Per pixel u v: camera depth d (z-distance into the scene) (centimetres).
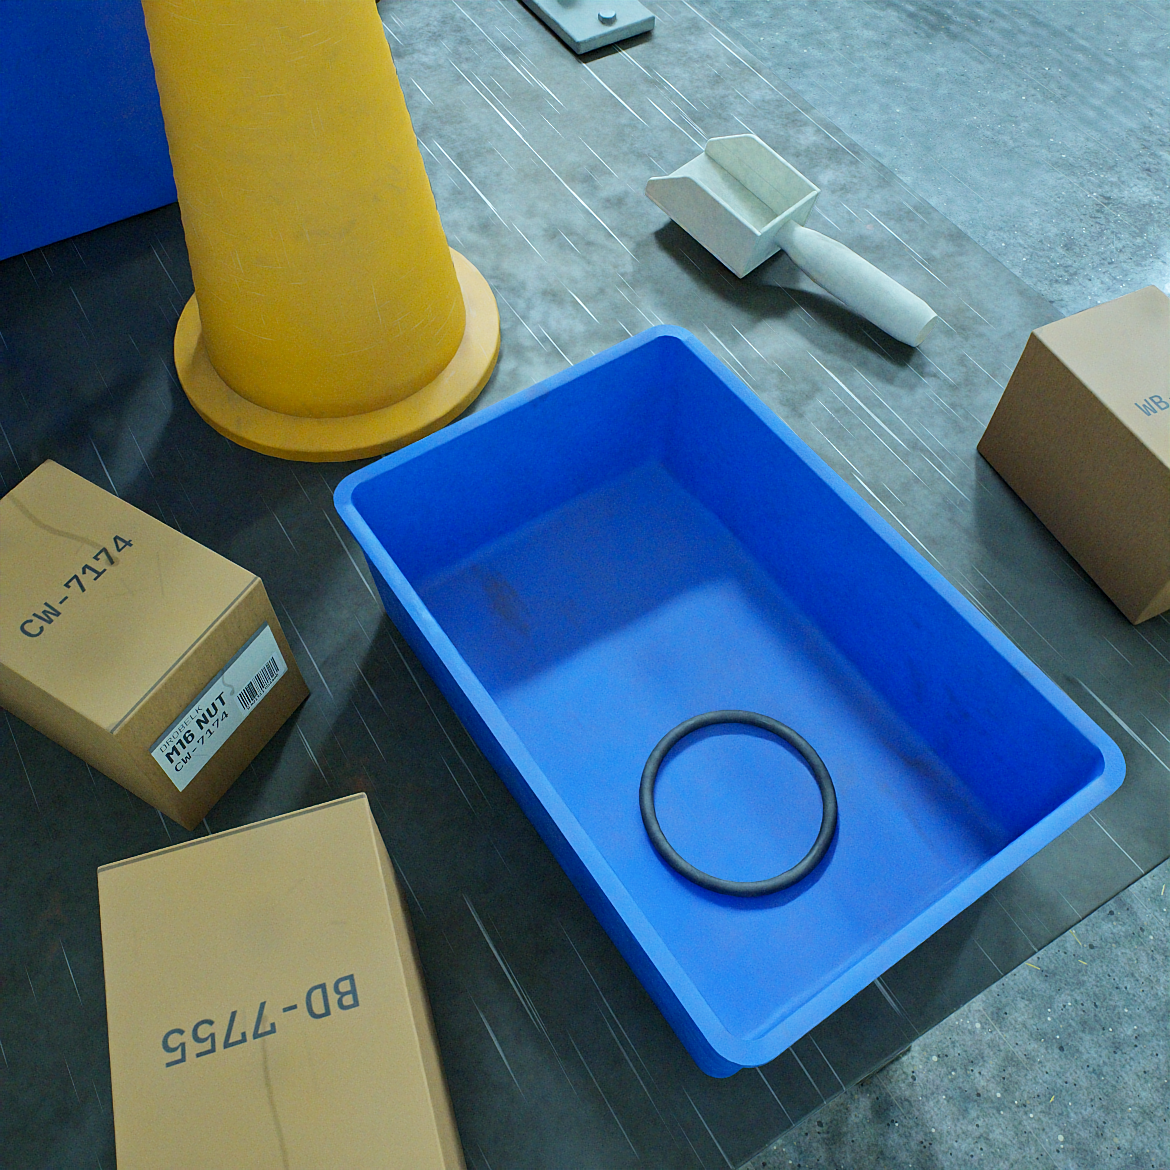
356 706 48.1
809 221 66.4
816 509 45.9
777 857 44.2
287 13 41.4
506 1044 40.6
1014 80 238.2
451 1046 40.5
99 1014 41.0
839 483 44.4
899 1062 129.2
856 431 57.2
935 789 45.9
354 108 45.3
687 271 63.8
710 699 48.1
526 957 42.3
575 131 71.0
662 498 54.2
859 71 239.6
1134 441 46.6
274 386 54.4
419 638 44.9
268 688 44.9
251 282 49.9
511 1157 38.6
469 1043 40.6
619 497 54.2
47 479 43.2
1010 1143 124.7
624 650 49.4
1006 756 42.6
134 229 65.2
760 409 46.6
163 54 43.4
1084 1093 127.7
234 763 45.4
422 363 55.9
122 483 54.8
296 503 54.2
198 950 32.5
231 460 55.7
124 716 37.6
